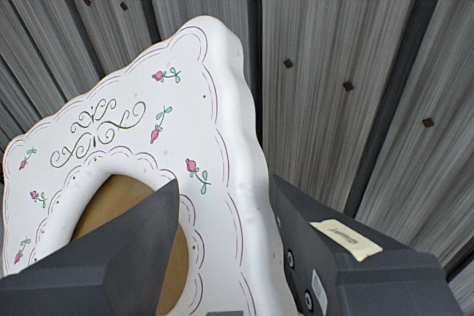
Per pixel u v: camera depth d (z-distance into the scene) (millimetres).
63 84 544
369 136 333
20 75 602
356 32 258
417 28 252
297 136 367
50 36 465
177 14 329
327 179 392
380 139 339
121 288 111
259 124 410
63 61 494
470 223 332
